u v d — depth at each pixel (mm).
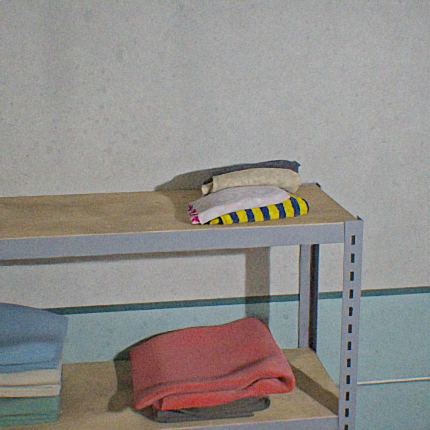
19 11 1656
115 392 1710
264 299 1888
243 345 1744
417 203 1883
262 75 1758
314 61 1767
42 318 1668
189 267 1844
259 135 1790
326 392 1700
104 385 1742
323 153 1821
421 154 1854
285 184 1609
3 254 1428
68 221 1531
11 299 1805
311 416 1601
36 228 1484
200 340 1802
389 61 1790
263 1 1719
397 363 1979
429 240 1910
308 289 1892
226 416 1600
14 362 1508
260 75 1758
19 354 1511
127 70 1716
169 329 1874
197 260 1843
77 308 1830
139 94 1732
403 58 1793
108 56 1703
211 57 1733
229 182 1588
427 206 1888
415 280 1931
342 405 1595
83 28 1682
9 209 1627
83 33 1685
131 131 1749
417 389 2005
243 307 1886
